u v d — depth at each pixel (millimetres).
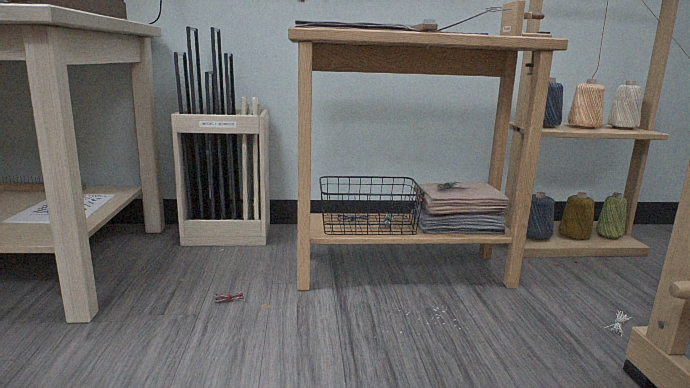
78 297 1124
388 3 1670
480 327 1188
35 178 1601
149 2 1608
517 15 1238
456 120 1812
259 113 1693
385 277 1446
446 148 1841
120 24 1250
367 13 1674
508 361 1054
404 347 1097
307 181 1254
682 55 1805
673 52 1798
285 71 1711
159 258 1527
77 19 1008
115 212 1443
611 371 1025
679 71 1822
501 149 1489
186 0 1616
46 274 1390
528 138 1270
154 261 1504
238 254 1579
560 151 1881
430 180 1875
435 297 1333
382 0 1665
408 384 971
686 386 853
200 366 1006
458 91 1780
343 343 1105
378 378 987
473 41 1167
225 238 1637
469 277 1462
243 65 1693
